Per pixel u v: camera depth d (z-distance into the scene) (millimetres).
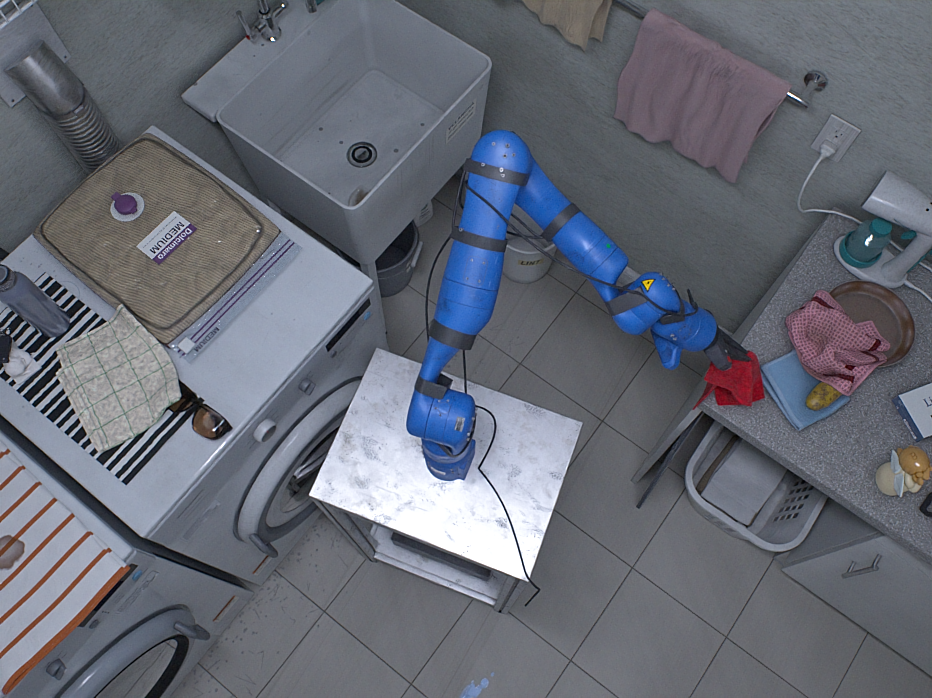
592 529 2500
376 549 2324
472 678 2338
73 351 1643
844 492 1630
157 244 1686
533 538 1540
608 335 2743
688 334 1320
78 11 1681
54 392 1620
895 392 1711
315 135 2376
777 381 1698
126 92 1919
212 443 1586
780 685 2337
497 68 2324
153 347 1634
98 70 1812
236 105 2067
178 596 1870
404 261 2564
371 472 1585
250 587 2427
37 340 1661
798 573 2242
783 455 1658
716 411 1693
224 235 1697
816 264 1823
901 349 1734
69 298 1698
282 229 1766
